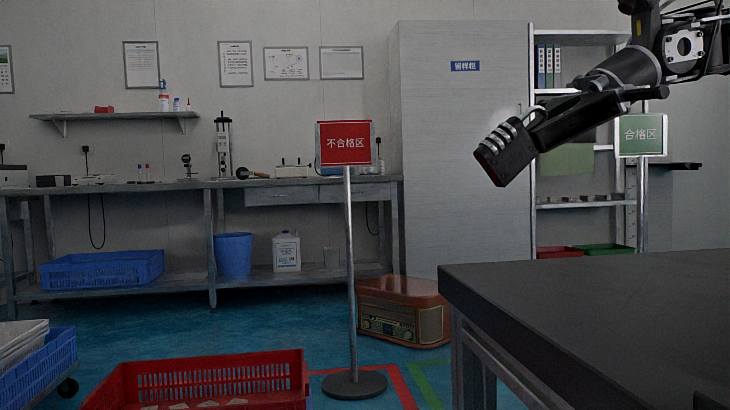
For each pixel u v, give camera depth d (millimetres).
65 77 3664
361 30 3897
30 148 3667
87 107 3695
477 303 456
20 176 3467
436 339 2495
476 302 458
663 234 4288
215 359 1842
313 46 3862
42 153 3679
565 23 4090
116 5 3674
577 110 531
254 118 3843
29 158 3670
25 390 1709
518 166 539
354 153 2018
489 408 553
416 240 3574
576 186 4191
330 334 2747
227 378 1853
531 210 3735
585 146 3742
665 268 523
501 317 402
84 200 3734
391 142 3910
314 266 3703
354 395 1954
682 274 494
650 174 4238
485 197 3614
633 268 528
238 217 3876
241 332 2835
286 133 3879
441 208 3581
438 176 3563
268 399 1815
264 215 3899
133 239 3794
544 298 425
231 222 3873
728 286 442
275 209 3906
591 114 564
